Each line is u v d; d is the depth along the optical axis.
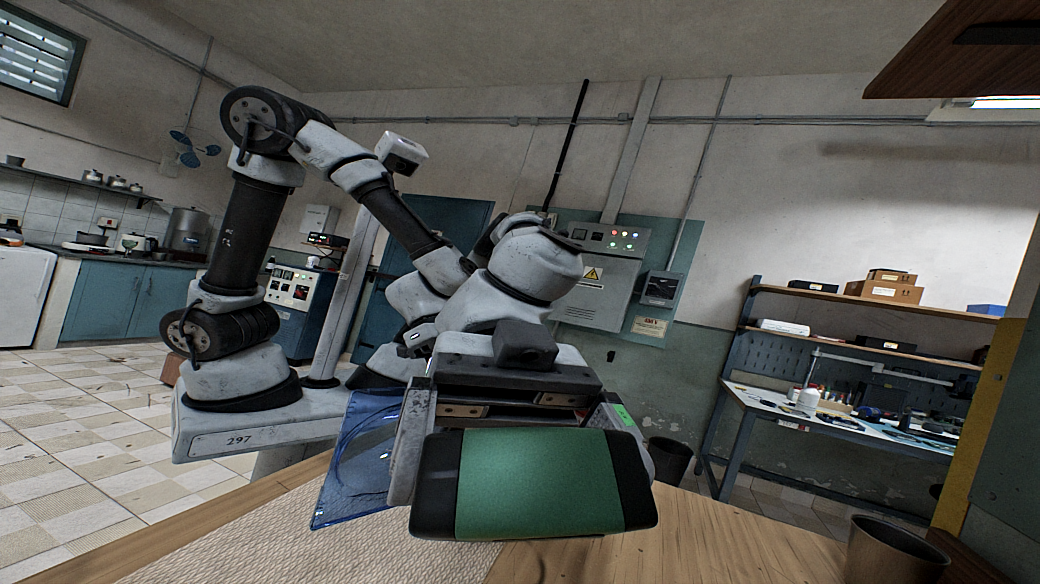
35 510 1.099
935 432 1.653
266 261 3.720
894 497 1.905
